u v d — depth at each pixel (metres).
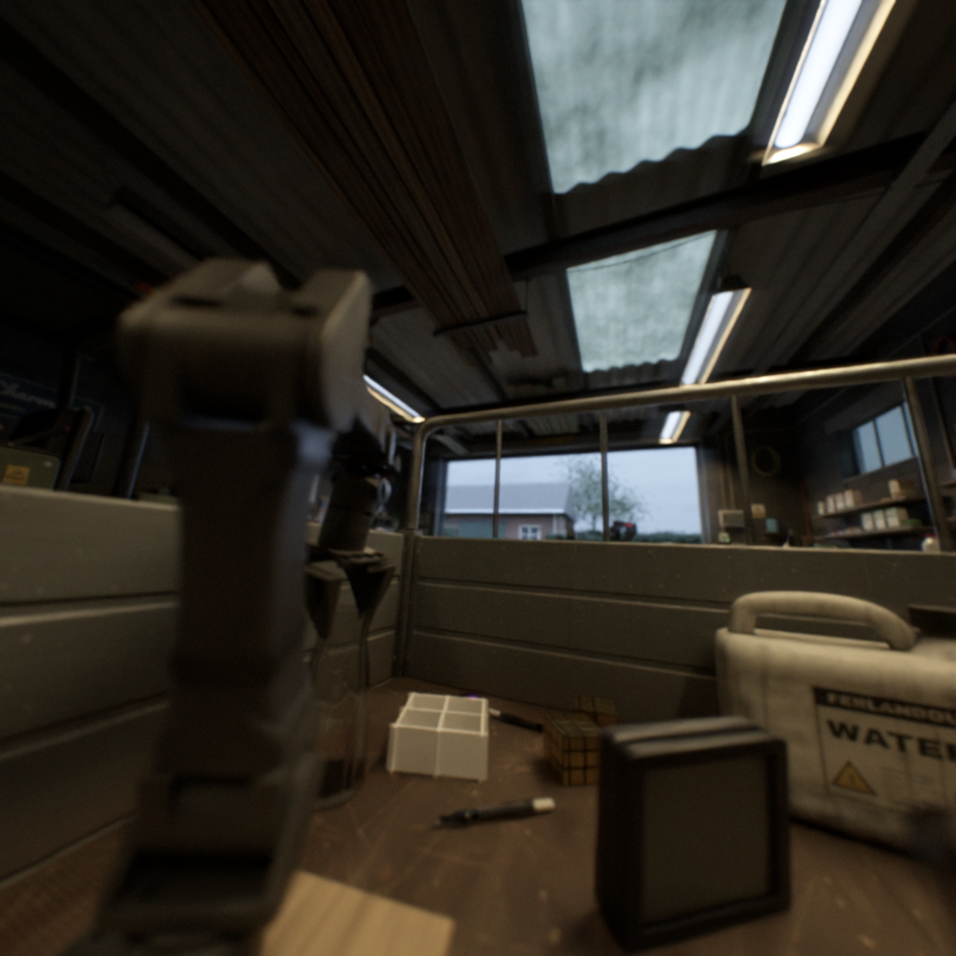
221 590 0.168
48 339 1.853
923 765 0.327
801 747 0.365
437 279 2.207
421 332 3.791
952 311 2.652
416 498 0.804
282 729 0.183
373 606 0.445
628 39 1.583
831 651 0.378
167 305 0.169
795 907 0.270
